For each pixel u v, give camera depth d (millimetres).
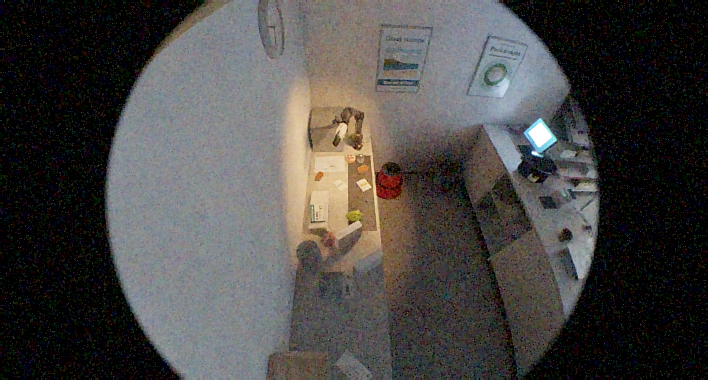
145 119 350
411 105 2331
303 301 1434
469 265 2469
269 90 1029
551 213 1803
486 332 2058
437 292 2305
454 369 1881
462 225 2765
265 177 997
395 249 2582
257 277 885
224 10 568
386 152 2925
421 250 2577
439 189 3073
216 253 601
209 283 558
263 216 969
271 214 1072
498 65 1893
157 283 378
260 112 929
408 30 1685
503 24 1574
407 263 2488
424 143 2798
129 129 312
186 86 461
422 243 2627
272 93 1073
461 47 1798
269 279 1022
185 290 461
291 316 1382
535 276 1715
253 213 865
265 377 877
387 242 2631
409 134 2672
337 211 1830
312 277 1525
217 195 615
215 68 573
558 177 2024
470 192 2861
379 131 2628
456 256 2533
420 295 2290
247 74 783
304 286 1490
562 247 1613
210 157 578
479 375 1831
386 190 2843
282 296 1213
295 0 1423
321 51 1848
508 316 2024
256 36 834
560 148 2432
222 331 597
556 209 1828
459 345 2003
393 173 2725
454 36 1721
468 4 1482
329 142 2112
